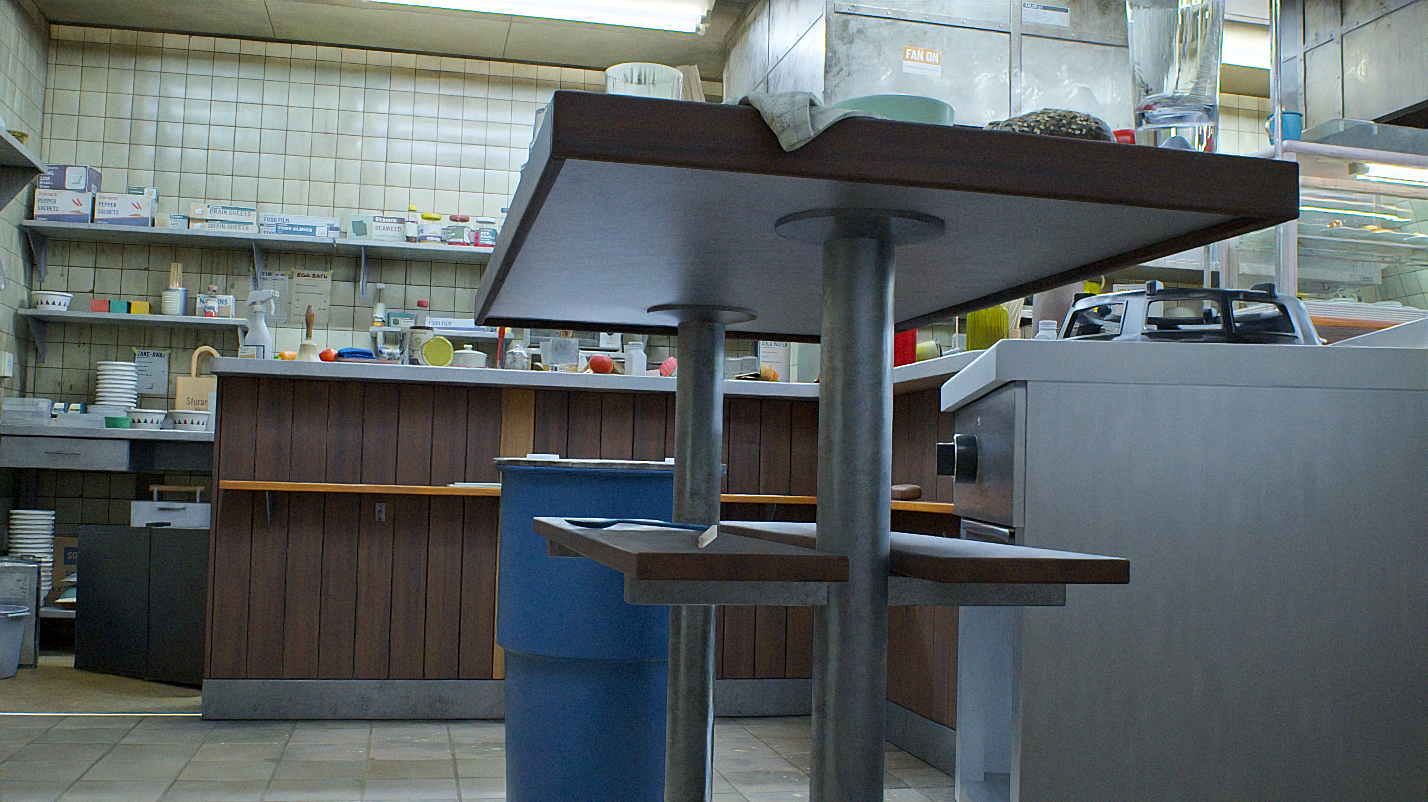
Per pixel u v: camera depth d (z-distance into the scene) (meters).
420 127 5.425
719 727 3.636
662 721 2.180
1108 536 1.594
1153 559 1.588
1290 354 1.590
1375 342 2.063
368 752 3.170
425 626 3.641
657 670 2.171
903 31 3.892
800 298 1.534
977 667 2.213
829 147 0.881
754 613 3.835
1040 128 0.977
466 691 3.638
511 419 3.707
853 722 1.042
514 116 5.514
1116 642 1.586
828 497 1.063
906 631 3.401
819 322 1.754
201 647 3.938
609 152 0.847
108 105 5.153
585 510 2.138
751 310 1.647
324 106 5.341
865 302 1.062
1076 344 1.611
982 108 3.936
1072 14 4.021
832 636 1.051
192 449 5.125
